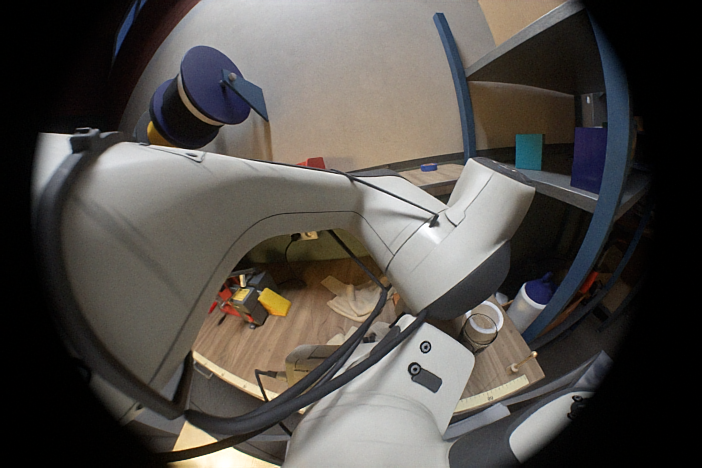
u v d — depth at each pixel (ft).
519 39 0.361
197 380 1.785
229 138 1.868
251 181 0.234
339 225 0.504
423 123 1.537
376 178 0.512
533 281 0.835
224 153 1.964
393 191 0.452
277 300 1.528
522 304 0.836
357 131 1.678
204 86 0.859
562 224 1.486
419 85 1.378
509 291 1.641
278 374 0.340
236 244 0.225
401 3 0.953
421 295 0.283
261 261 2.669
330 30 1.225
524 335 0.602
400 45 1.217
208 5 0.922
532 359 0.349
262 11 1.098
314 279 2.006
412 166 1.739
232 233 0.203
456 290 0.235
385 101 1.510
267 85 1.556
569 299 0.318
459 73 1.127
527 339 0.554
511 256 1.986
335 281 1.883
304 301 1.649
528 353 0.404
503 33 0.479
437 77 1.301
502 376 0.394
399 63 1.312
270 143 1.841
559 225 1.572
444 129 1.519
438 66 1.244
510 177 0.265
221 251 0.176
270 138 1.817
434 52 1.180
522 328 0.782
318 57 1.382
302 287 1.890
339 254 2.339
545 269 1.503
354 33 1.219
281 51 1.368
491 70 0.867
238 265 2.695
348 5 1.049
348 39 1.260
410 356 0.202
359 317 1.287
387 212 0.417
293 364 0.344
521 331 0.788
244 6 1.032
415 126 1.565
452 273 0.248
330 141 1.756
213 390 1.677
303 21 1.182
